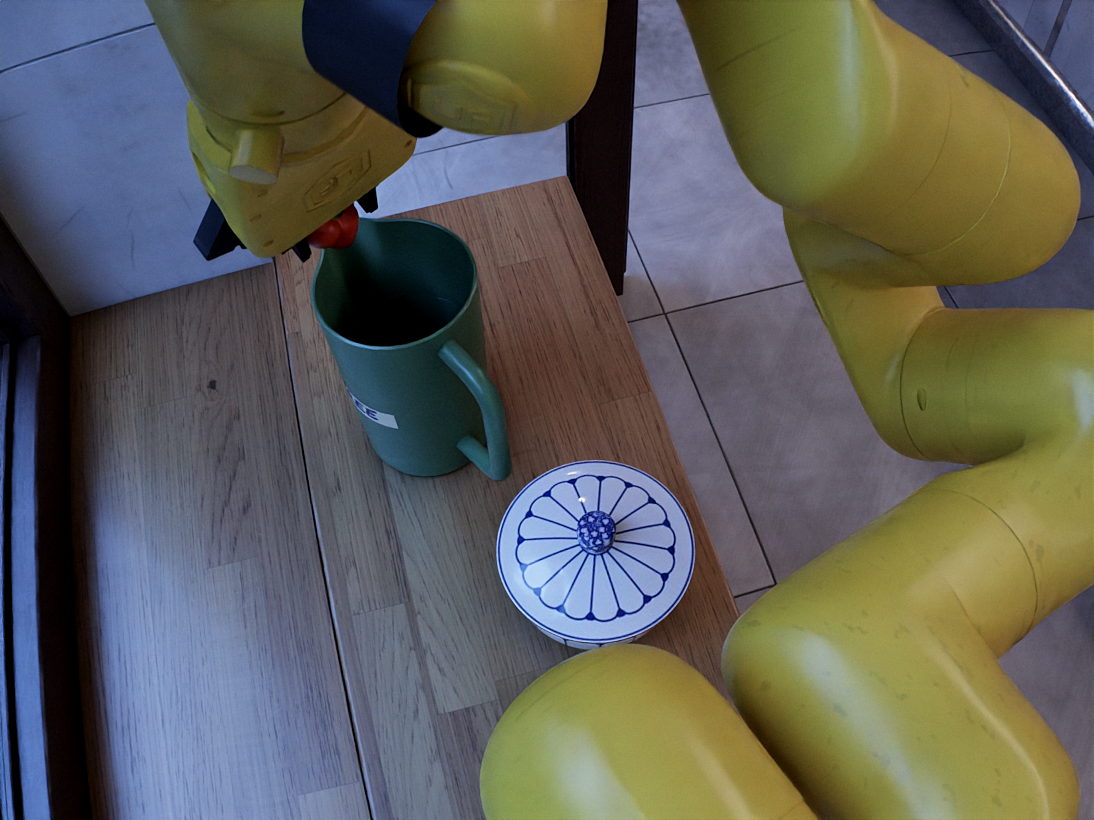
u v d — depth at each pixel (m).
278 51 0.270
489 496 0.693
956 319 0.476
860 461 1.616
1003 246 0.376
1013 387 0.428
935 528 0.381
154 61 0.620
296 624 0.650
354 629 0.647
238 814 0.584
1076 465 0.394
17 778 0.545
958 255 0.380
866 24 0.308
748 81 0.348
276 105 0.320
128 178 0.699
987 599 0.364
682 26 2.235
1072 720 1.359
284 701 0.622
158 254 0.775
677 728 0.301
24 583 0.615
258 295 0.799
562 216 0.826
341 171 0.429
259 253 0.451
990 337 0.447
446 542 0.677
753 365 1.727
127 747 0.608
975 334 0.456
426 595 0.657
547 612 0.570
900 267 0.428
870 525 0.402
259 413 0.739
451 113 0.272
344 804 0.586
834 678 0.335
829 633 0.342
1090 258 1.823
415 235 0.616
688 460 1.635
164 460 0.722
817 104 0.325
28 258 0.734
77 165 0.674
